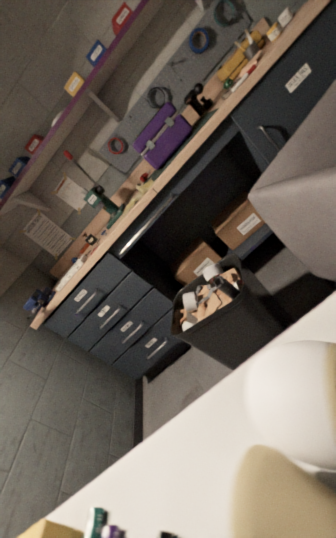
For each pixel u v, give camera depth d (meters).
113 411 1.611
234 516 0.156
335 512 0.145
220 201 1.962
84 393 1.552
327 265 0.853
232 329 1.042
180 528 0.250
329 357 0.169
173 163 1.246
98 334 1.640
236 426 0.271
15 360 1.388
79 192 1.852
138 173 1.814
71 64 1.552
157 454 0.327
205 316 1.054
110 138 1.716
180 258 1.856
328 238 0.723
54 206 1.882
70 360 1.652
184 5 1.481
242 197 1.703
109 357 1.724
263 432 0.186
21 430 1.172
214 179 1.892
